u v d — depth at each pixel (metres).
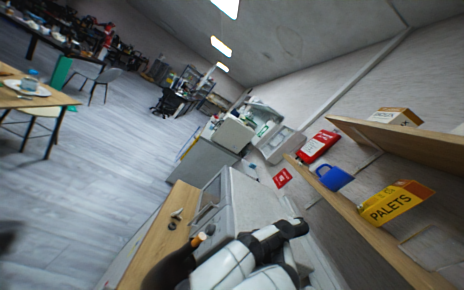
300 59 2.206
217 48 4.431
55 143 1.552
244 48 3.145
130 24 6.968
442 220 0.427
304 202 0.818
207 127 2.346
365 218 0.443
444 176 0.477
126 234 1.237
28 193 1.103
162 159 2.420
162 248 0.505
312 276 0.540
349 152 0.796
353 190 0.662
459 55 0.672
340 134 0.924
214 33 3.425
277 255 0.157
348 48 1.484
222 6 2.123
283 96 2.287
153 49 7.391
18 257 0.841
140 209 1.489
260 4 1.674
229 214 0.463
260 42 2.479
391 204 0.419
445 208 0.436
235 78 7.463
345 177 0.523
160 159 2.389
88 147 1.776
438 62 0.727
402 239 0.462
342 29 1.333
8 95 0.873
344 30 1.330
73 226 1.089
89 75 2.494
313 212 0.742
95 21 4.093
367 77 1.062
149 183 1.839
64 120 1.925
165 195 1.822
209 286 0.111
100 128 2.197
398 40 1.020
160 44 7.318
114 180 1.599
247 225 0.468
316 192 0.799
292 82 2.380
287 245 0.179
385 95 0.847
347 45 1.459
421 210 0.469
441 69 0.695
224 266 0.123
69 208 1.167
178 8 3.372
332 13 1.254
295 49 2.052
